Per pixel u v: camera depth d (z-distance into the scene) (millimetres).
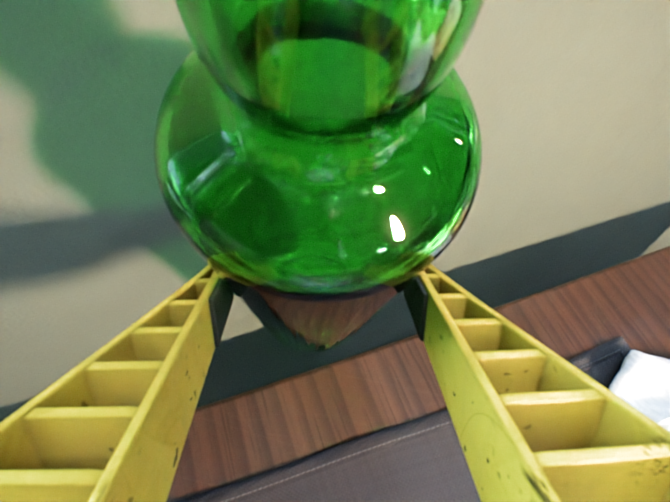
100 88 145
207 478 227
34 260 196
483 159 255
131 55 140
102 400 76
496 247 362
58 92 141
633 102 260
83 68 138
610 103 253
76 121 151
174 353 77
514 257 393
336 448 236
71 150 159
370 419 247
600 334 280
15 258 191
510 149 256
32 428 63
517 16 180
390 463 232
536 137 255
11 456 61
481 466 69
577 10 188
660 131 301
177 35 140
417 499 222
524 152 263
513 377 79
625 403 64
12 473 52
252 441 239
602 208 374
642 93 256
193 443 237
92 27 129
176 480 226
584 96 239
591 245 440
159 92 154
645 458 55
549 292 298
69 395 70
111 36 133
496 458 63
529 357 77
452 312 100
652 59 233
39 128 148
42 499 52
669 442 57
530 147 261
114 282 228
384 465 231
